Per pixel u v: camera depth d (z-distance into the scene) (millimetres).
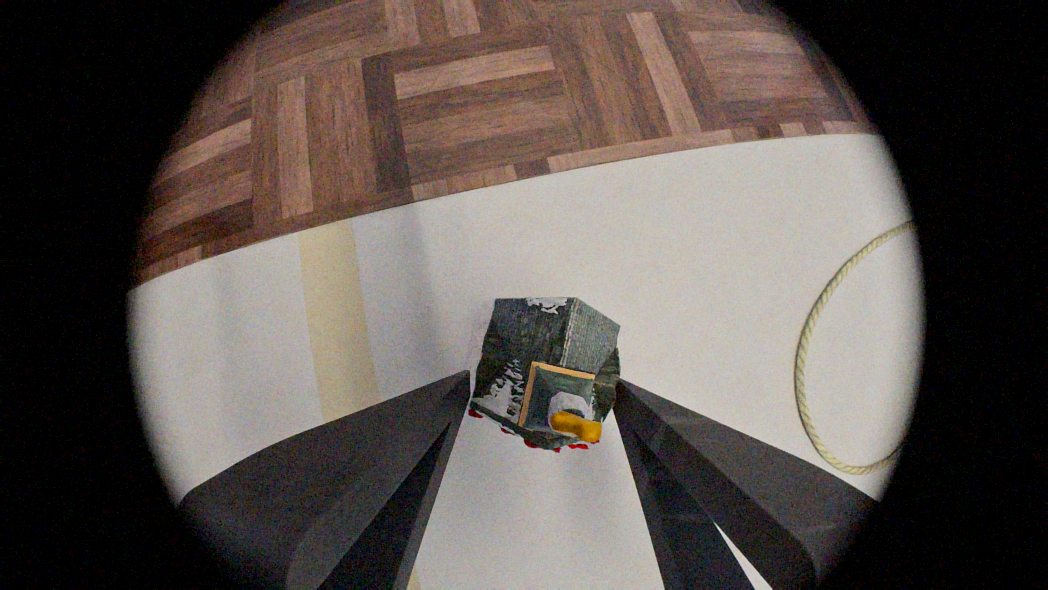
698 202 164
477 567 144
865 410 155
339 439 58
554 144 163
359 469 50
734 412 154
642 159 166
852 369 157
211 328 153
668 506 76
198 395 149
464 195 162
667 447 73
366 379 152
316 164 160
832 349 158
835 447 152
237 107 163
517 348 97
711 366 156
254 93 164
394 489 60
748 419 153
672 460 71
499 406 95
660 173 165
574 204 163
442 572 143
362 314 155
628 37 171
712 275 160
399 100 164
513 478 149
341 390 151
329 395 151
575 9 173
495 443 150
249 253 157
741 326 158
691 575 64
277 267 157
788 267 162
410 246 159
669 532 71
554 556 145
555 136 164
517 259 159
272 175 159
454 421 96
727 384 155
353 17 170
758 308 159
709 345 157
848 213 166
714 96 168
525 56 168
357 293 156
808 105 170
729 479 52
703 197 164
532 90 166
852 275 162
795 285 161
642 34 172
